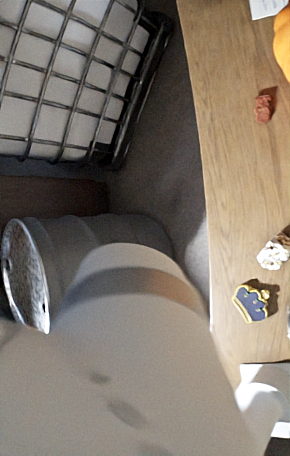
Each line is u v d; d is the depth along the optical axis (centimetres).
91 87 126.2
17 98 104.3
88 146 150.0
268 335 43.5
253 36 41.0
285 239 39.9
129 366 5.6
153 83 152.7
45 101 113.9
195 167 136.4
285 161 40.4
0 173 397.0
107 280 9.6
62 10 90.9
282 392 34.6
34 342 5.9
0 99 96.2
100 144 155.1
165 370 5.6
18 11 80.2
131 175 171.5
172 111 144.2
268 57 39.7
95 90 131.2
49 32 95.2
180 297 9.2
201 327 8.2
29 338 6.0
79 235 110.5
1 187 129.2
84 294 9.2
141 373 5.4
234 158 47.5
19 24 82.2
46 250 93.9
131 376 5.3
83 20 100.0
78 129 138.4
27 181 141.8
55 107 120.9
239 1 41.3
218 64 47.5
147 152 160.2
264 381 37.6
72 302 9.2
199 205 136.2
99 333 6.8
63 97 120.7
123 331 6.8
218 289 51.5
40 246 93.4
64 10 92.7
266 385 36.5
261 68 41.1
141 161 164.3
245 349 46.9
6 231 117.3
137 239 131.3
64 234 105.9
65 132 130.8
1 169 392.2
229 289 49.7
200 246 137.1
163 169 152.1
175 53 138.4
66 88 118.9
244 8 40.9
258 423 29.9
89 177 205.8
